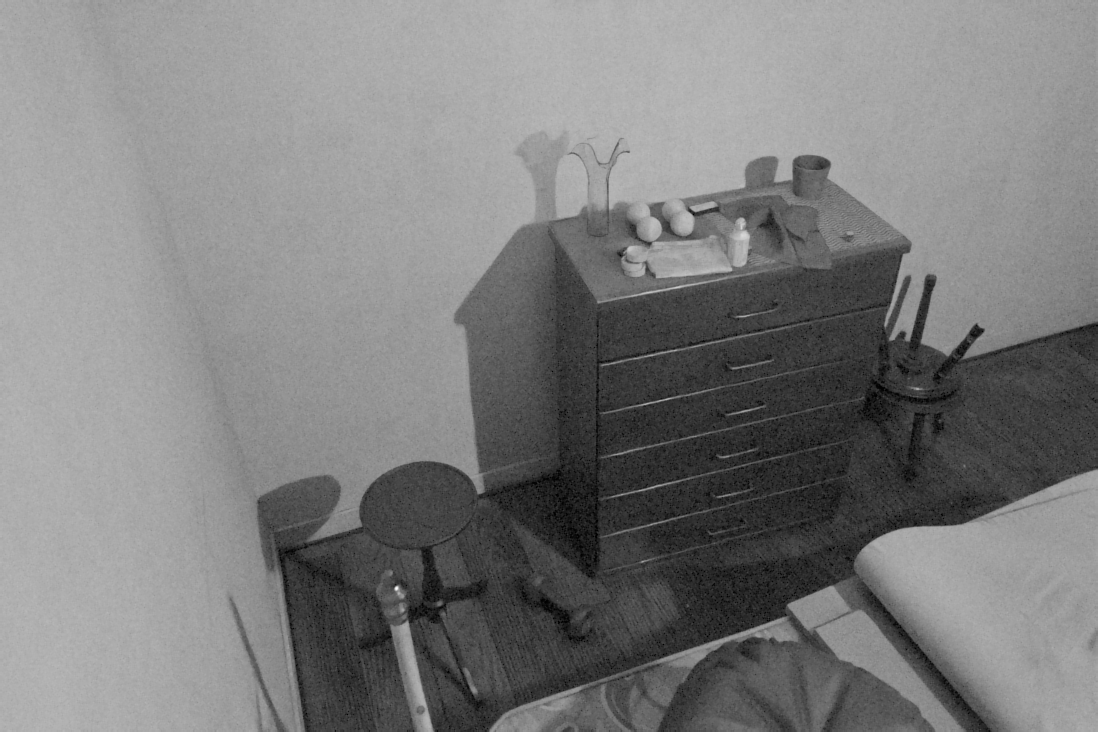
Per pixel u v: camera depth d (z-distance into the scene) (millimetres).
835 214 2366
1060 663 1673
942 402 2902
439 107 2208
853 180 2831
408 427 2762
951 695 1755
